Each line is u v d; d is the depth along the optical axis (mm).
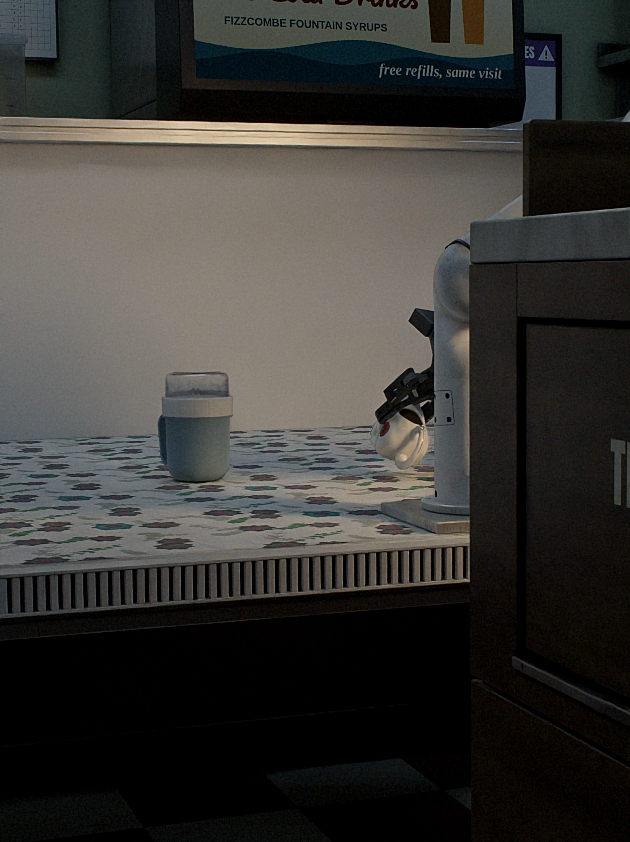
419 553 1690
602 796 947
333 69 3230
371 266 3010
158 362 2890
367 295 3012
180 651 3166
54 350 2826
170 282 2885
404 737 3432
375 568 1674
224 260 2915
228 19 3155
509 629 1059
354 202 2989
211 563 1613
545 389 1006
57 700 3090
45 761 3172
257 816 3014
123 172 2842
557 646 1004
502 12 3354
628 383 909
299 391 2983
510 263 1039
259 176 2925
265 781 3224
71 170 2811
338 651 3279
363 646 3297
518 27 3369
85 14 3731
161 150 2861
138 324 2872
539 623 1026
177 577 1604
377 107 3279
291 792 3153
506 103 3368
